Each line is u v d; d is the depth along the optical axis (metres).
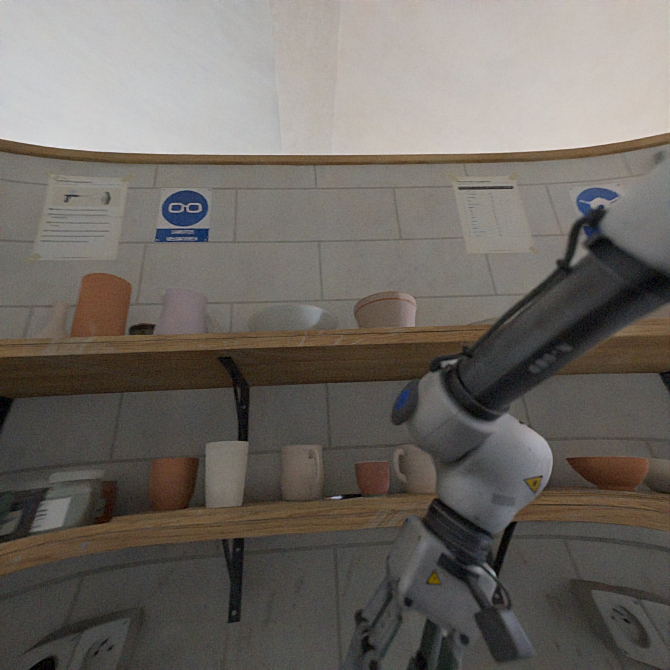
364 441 0.885
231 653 0.732
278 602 0.760
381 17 1.833
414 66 2.027
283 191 1.165
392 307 0.791
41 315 0.974
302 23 1.550
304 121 1.927
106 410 0.889
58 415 0.881
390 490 0.847
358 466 0.661
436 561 0.345
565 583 0.800
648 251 0.213
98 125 2.272
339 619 0.754
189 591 0.763
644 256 0.215
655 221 0.212
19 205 1.097
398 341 0.682
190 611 0.752
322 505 0.596
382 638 0.342
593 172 1.239
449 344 0.700
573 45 2.064
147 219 1.102
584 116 2.409
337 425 0.896
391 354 0.739
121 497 0.821
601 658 0.769
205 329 0.802
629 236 0.219
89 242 1.062
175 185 1.155
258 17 1.810
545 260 1.105
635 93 2.354
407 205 1.164
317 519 0.565
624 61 2.191
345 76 2.049
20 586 0.769
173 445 0.865
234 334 0.674
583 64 2.149
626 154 1.265
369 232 1.120
